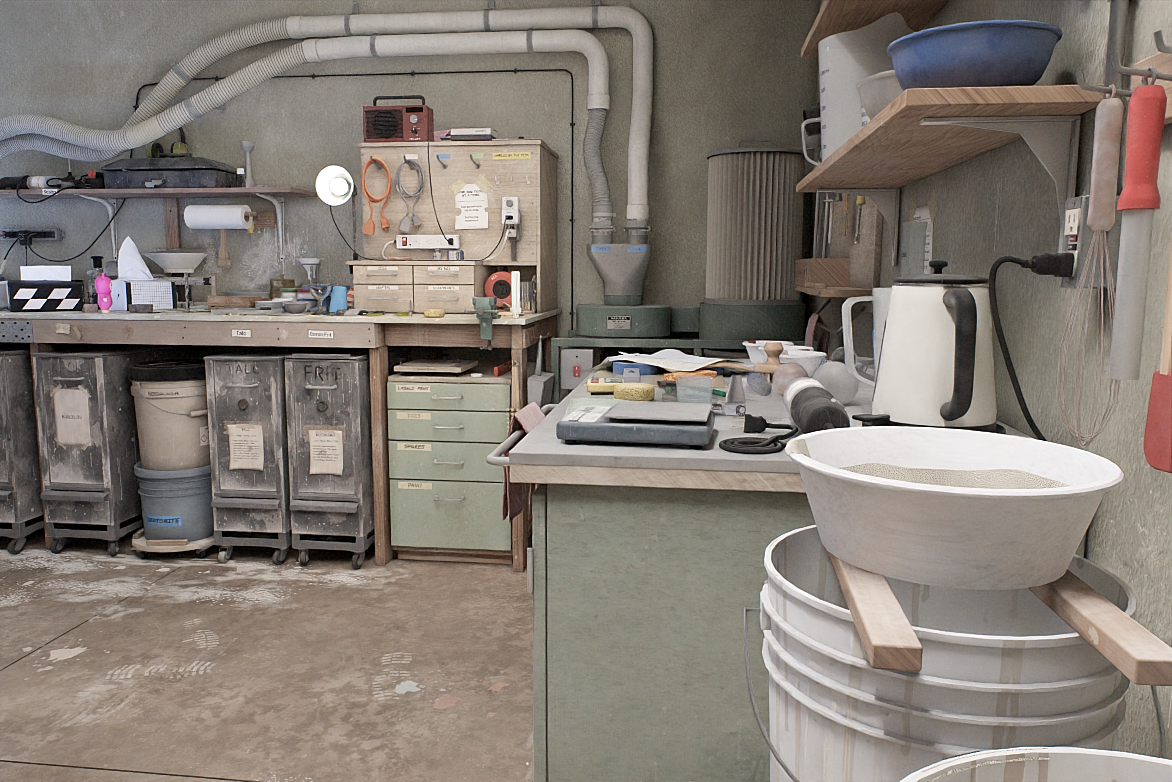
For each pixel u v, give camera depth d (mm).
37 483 3363
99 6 3857
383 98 3403
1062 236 1095
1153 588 882
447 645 2516
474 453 3123
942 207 1671
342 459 3105
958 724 632
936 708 635
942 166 1596
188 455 3209
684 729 1121
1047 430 1154
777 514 1069
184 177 3635
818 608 682
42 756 1936
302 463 3130
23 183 3767
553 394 3306
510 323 2969
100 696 2208
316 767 1897
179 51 3837
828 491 706
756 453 1075
